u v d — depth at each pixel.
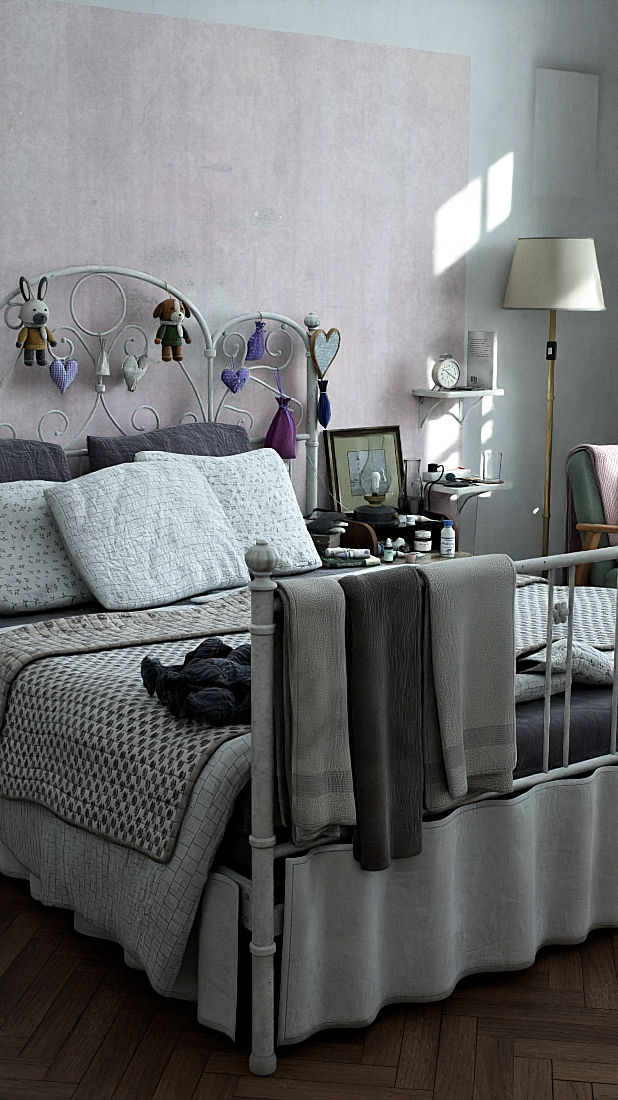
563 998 2.858
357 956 2.637
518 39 5.422
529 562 2.809
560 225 5.686
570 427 5.877
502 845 2.837
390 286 5.216
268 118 4.808
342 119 4.988
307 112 4.898
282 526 4.487
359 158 5.055
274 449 4.882
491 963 2.881
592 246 5.330
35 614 3.952
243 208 4.798
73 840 2.921
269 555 2.411
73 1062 2.614
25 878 3.326
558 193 5.656
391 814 2.629
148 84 4.527
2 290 4.331
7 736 3.238
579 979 2.936
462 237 5.389
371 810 2.572
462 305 5.436
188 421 4.784
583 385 5.889
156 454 4.404
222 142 4.715
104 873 2.832
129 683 2.973
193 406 4.787
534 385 5.722
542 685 3.076
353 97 5.003
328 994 2.648
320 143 4.947
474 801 2.807
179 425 4.628
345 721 2.518
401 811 2.640
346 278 5.093
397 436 5.296
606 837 3.049
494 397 5.601
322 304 5.046
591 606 3.716
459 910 2.823
